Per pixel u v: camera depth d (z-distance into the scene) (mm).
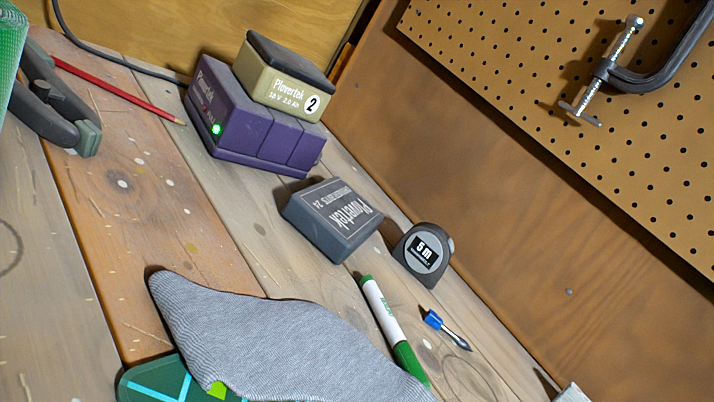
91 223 340
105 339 276
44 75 412
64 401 236
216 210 457
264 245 457
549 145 622
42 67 416
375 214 611
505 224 677
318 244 507
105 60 557
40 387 234
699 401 528
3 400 220
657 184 544
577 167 599
